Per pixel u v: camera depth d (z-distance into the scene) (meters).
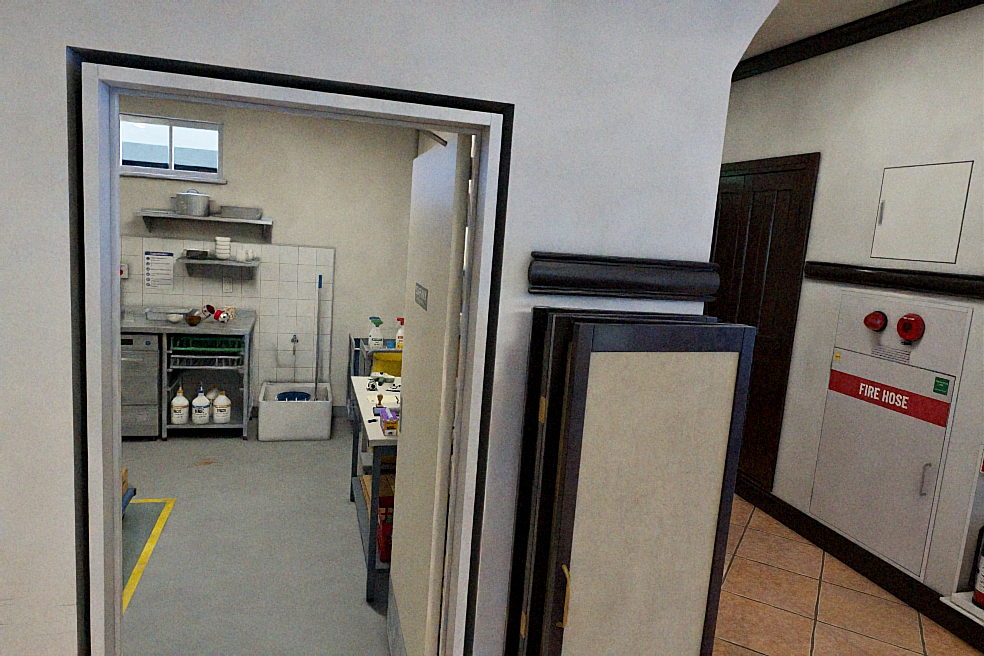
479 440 1.812
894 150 3.553
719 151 1.767
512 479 1.757
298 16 1.439
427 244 2.137
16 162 1.342
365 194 5.607
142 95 1.451
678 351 1.457
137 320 4.949
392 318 5.840
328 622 2.865
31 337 1.399
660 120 1.707
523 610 1.617
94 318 1.422
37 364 1.411
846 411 3.805
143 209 5.163
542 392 1.538
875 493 3.596
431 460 1.935
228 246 5.169
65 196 1.375
